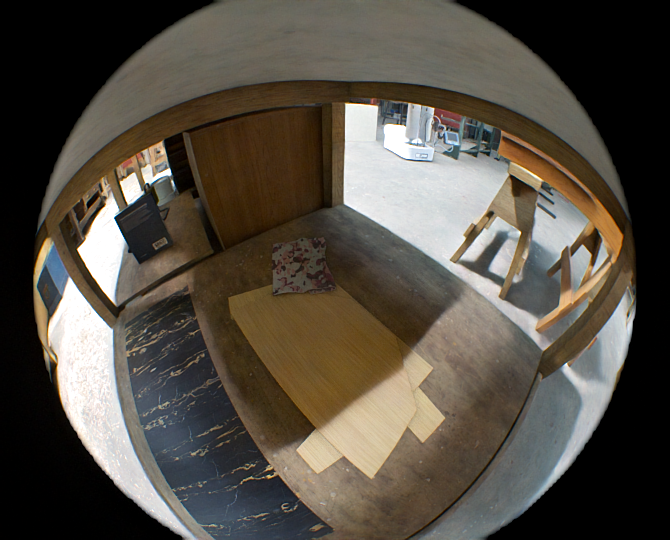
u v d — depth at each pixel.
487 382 0.428
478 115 0.373
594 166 0.117
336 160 0.839
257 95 0.485
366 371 0.461
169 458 0.267
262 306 0.589
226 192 0.709
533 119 0.225
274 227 0.958
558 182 0.395
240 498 0.243
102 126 0.091
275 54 0.168
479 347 0.501
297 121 0.696
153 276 0.689
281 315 0.569
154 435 0.299
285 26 0.077
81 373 0.420
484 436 0.328
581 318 0.287
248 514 0.212
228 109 0.463
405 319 0.577
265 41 0.108
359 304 0.595
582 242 0.623
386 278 0.684
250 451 0.336
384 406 0.403
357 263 0.731
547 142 0.246
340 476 0.308
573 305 0.484
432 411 0.395
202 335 0.530
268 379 0.461
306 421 0.396
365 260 0.741
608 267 0.258
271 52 0.155
